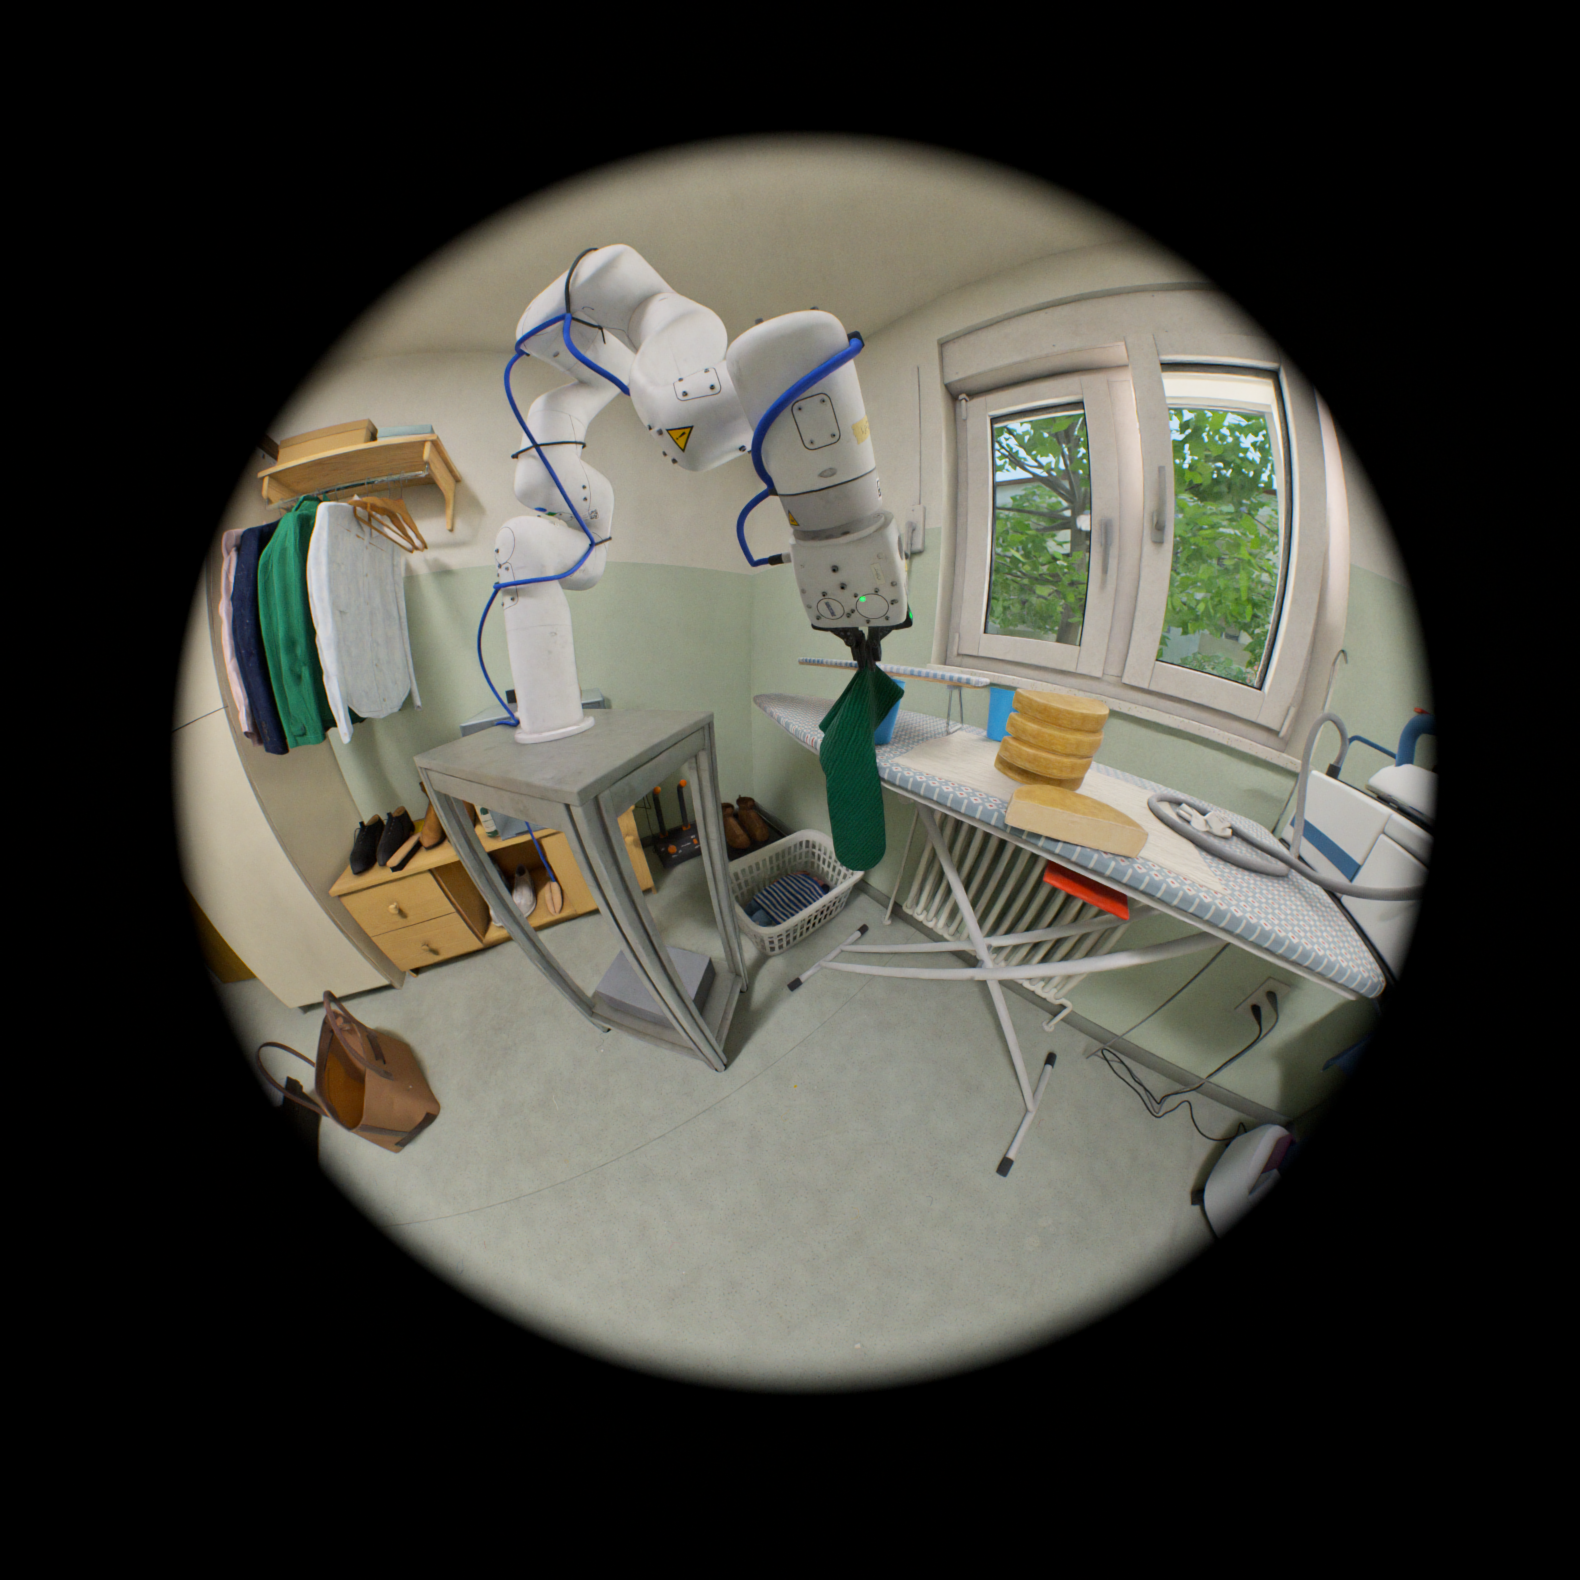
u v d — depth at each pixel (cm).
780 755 154.5
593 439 65.5
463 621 63.4
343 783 38.4
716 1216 21.6
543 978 68.1
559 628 29.8
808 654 120.7
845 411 10.2
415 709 58.3
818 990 82.3
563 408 16.1
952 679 47.8
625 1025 54.1
